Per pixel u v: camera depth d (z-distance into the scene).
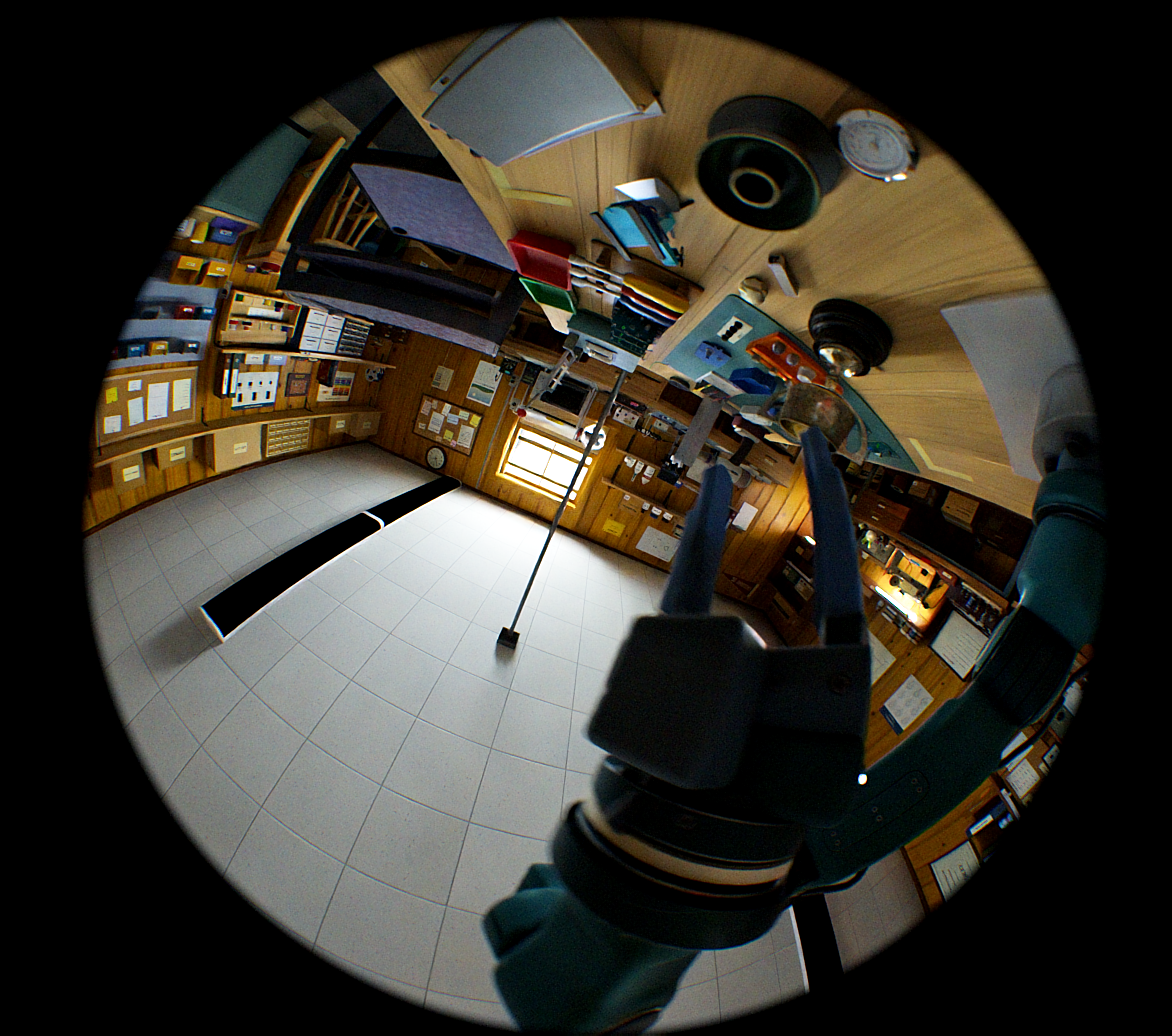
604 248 0.270
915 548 1.173
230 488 0.956
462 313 0.516
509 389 2.457
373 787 0.492
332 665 0.754
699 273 0.261
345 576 1.143
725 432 2.359
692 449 0.857
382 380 2.386
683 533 0.133
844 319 0.171
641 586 2.570
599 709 0.058
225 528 0.772
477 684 1.065
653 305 0.339
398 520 1.767
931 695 0.949
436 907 0.248
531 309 1.704
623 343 0.541
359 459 2.224
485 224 0.527
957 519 0.993
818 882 0.055
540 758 0.879
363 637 0.946
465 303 0.593
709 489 0.140
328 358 1.441
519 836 0.568
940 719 0.074
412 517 1.902
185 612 0.364
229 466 0.902
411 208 0.424
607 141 0.097
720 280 0.255
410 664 0.977
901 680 1.254
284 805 0.251
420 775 0.616
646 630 0.066
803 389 0.215
